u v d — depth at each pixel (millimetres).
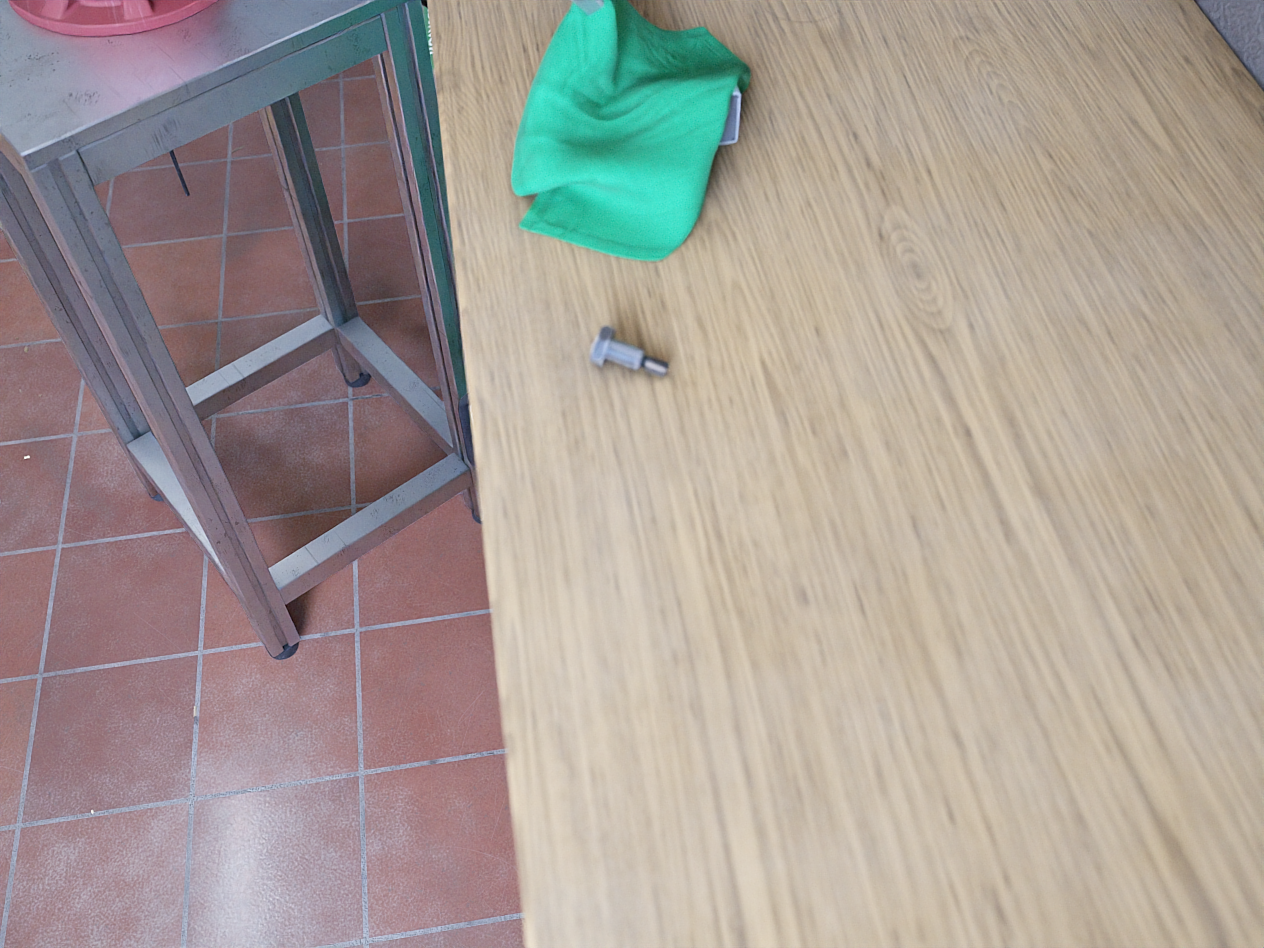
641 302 759
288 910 1393
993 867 546
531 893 542
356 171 2167
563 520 662
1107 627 618
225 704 1548
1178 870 544
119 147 991
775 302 758
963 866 546
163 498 1606
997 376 720
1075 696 596
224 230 2079
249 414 1834
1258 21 882
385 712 1539
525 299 762
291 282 2001
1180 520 657
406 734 1521
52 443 1805
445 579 1656
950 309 753
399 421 1822
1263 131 852
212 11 1051
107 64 1007
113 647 1599
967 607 626
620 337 742
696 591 634
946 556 645
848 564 643
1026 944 526
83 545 1696
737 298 760
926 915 534
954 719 589
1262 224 795
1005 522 657
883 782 570
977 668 605
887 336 740
